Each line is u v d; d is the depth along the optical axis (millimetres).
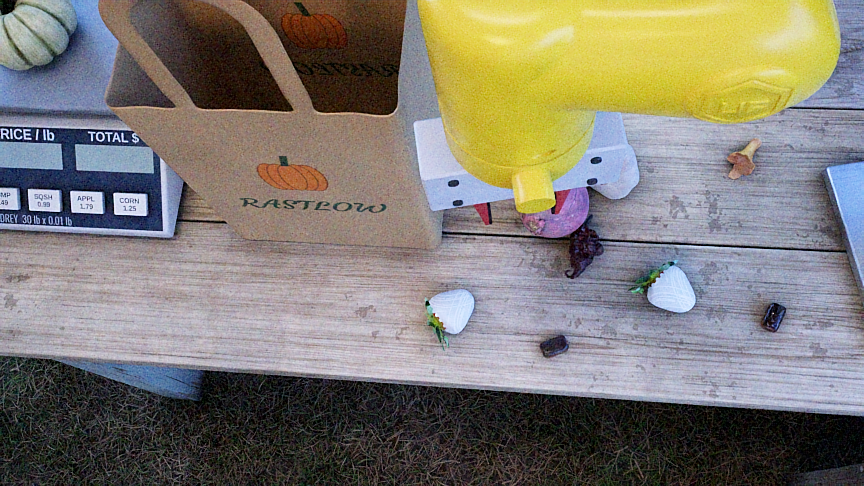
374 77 799
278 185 706
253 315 837
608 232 829
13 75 835
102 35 840
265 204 755
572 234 814
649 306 801
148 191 839
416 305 824
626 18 289
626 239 826
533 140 358
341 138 603
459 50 302
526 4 291
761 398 764
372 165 647
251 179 697
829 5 292
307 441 1533
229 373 1597
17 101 824
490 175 400
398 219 765
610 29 291
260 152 640
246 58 784
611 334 796
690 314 795
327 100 854
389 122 569
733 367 775
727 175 837
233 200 752
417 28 637
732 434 1469
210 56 767
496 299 818
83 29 845
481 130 355
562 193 509
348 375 809
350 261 846
